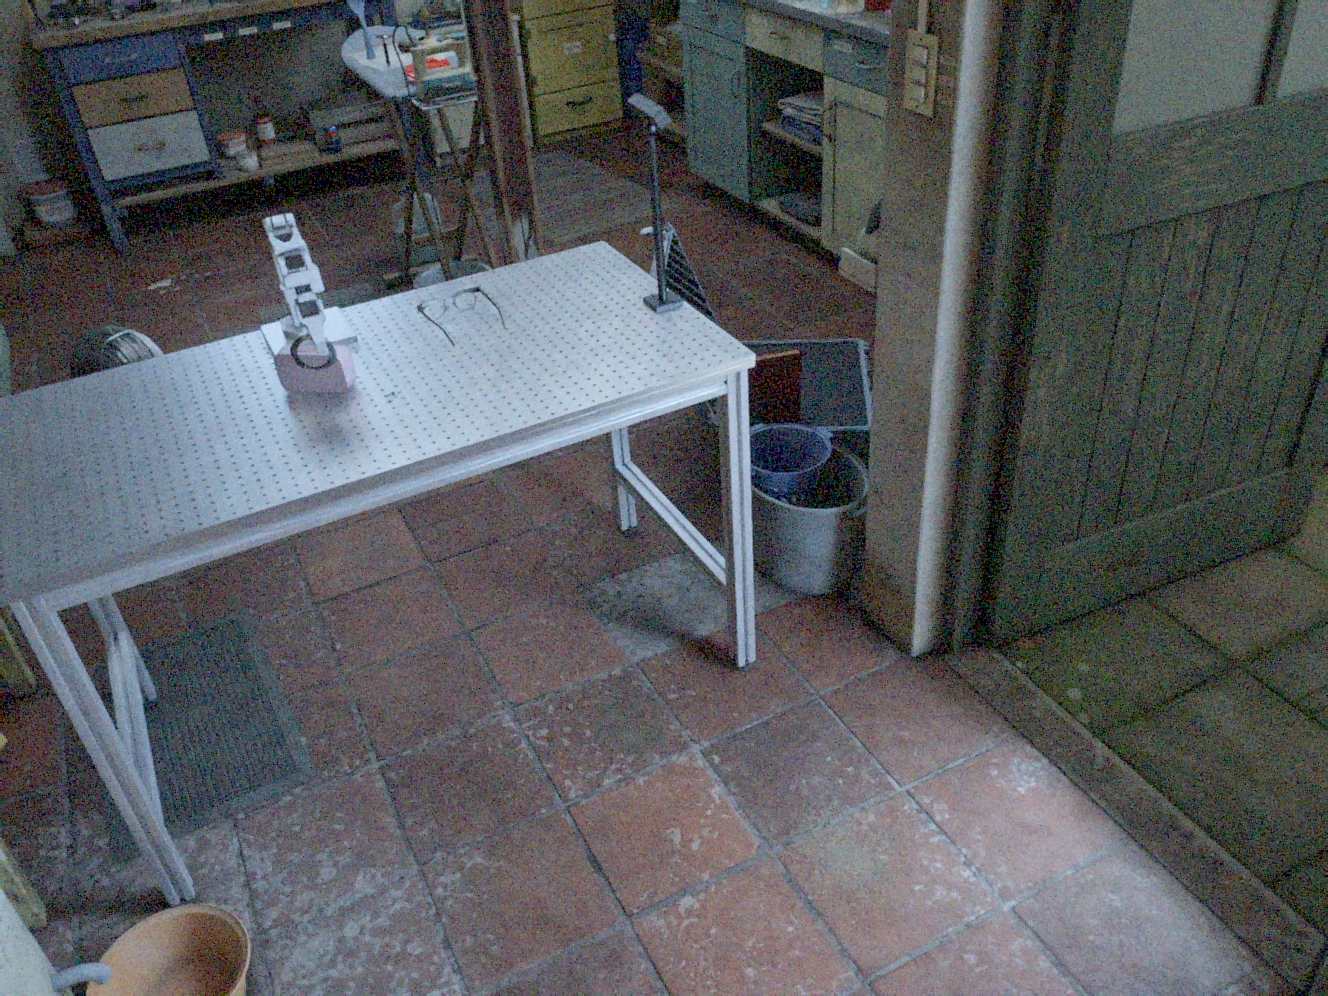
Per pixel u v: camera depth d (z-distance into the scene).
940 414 2.096
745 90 4.218
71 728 2.445
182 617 2.737
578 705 2.394
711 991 1.838
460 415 1.896
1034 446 2.145
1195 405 2.291
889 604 2.457
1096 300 2.024
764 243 4.391
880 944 1.886
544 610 2.659
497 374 2.007
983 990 1.807
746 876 2.015
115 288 4.470
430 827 2.154
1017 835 2.046
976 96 1.766
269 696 2.477
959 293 1.963
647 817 2.138
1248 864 1.963
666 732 2.313
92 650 2.655
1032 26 1.710
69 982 1.704
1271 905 1.890
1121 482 2.327
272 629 2.672
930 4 1.739
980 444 2.127
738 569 2.274
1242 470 2.473
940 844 2.042
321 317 1.862
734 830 2.099
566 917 1.972
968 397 2.090
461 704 2.422
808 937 1.906
